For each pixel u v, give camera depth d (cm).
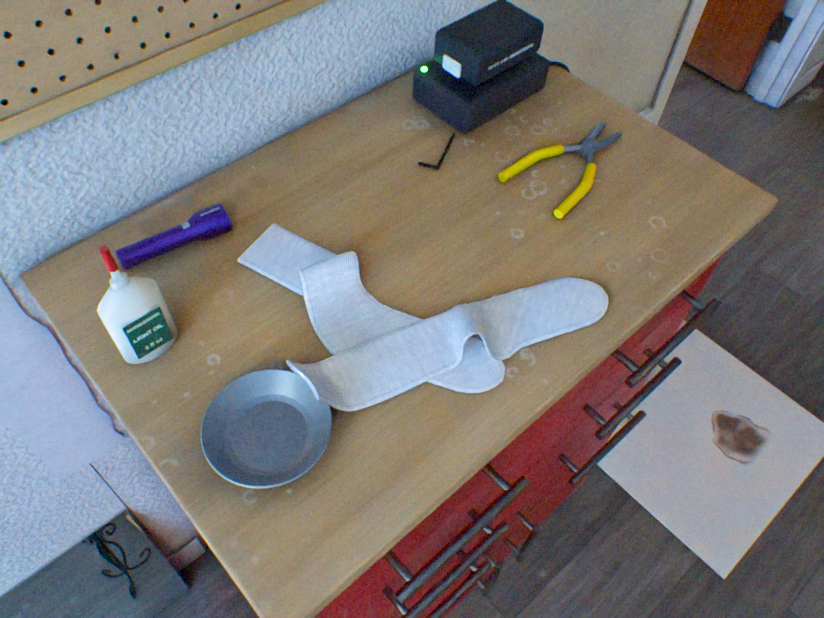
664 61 148.3
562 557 145.1
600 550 146.2
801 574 144.3
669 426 163.4
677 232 74.6
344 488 56.6
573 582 142.2
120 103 66.1
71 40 57.0
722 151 223.4
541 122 85.1
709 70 243.9
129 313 57.3
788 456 159.5
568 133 83.9
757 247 198.8
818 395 170.0
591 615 138.5
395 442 59.1
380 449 58.7
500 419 60.7
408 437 59.4
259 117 79.3
